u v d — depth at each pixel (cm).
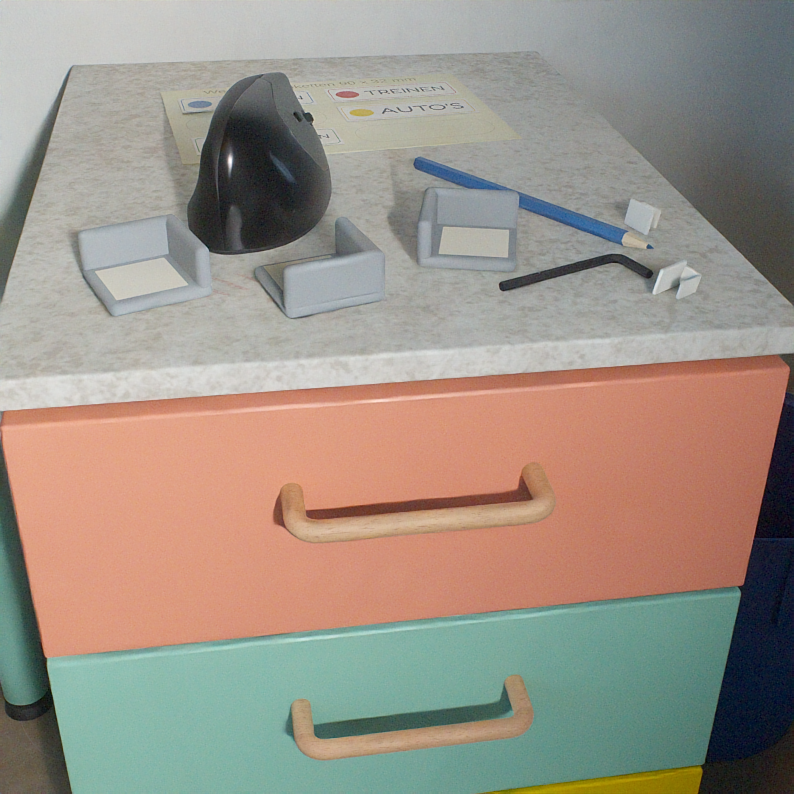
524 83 81.7
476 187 63.0
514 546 54.3
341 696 57.5
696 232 58.9
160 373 46.2
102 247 52.4
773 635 92.2
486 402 49.8
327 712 57.9
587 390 50.3
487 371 48.7
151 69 83.5
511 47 91.0
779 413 52.8
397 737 55.1
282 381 47.3
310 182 57.6
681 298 52.3
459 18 89.2
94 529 49.8
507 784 63.0
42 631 52.2
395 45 89.5
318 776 60.2
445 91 79.4
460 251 54.8
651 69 93.9
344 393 49.1
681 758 64.3
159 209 60.6
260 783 59.8
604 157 68.6
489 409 50.0
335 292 50.0
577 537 54.6
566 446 51.7
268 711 57.2
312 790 60.7
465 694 58.9
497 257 54.3
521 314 50.8
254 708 56.9
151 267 52.8
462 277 53.9
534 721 60.8
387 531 48.1
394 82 81.3
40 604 51.4
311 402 48.5
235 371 46.7
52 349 47.5
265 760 58.9
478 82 81.8
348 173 65.6
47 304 51.0
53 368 46.1
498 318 50.4
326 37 88.3
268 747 58.5
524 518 48.9
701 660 60.5
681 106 96.0
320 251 56.3
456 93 79.0
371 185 64.1
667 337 49.4
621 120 95.8
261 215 55.0
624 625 58.2
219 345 47.9
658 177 65.8
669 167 98.7
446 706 59.1
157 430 47.8
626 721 62.0
